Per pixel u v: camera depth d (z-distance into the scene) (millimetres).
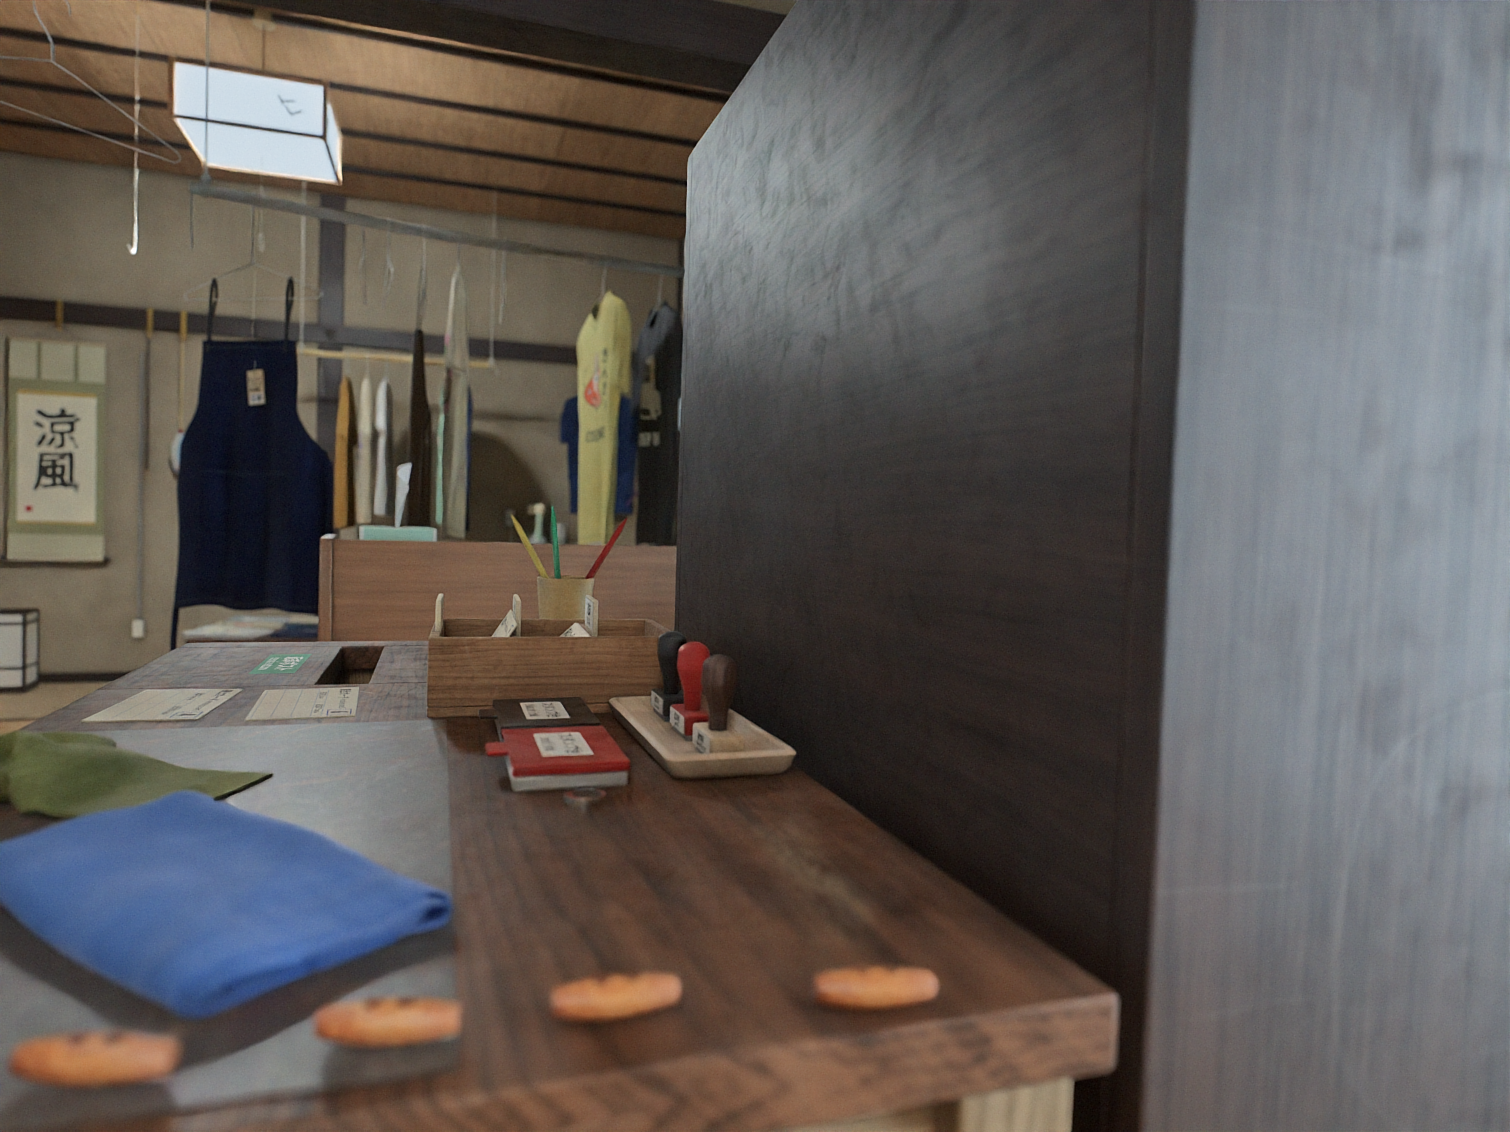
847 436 601
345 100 3893
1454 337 375
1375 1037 377
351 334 5086
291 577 2376
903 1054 298
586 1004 291
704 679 603
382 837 453
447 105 3856
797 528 682
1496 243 380
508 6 1550
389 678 895
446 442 2560
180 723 682
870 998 304
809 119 675
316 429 5073
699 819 500
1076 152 388
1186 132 331
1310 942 364
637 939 354
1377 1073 379
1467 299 377
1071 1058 319
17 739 493
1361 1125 377
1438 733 381
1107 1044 323
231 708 738
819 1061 289
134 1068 250
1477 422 381
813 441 656
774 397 734
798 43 700
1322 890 365
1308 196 349
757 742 640
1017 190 428
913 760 510
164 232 4814
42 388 4640
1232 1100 355
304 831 402
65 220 4679
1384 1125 381
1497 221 380
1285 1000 361
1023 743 415
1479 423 382
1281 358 348
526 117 3955
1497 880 396
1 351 4618
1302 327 350
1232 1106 355
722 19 1664
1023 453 419
